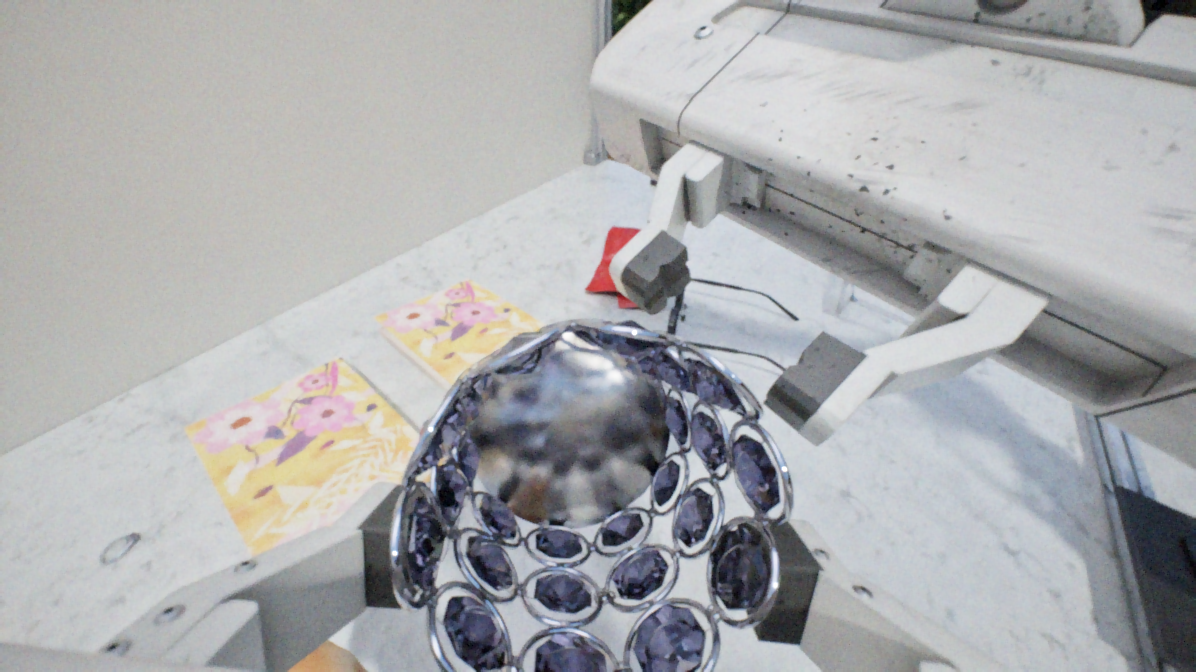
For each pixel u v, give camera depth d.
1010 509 0.315
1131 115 0.073
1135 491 0.304
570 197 0.747
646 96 0.118
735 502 0.320
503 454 0.119
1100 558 0.287
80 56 0.294
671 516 0.311
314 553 0.062
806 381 0.077
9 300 0.315
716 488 0.093
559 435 0.121
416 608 0.059
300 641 0.062
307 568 0.061
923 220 0.077
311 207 0.471
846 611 0.065
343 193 0.494
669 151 0.138
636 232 0.601
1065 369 0.081
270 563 0.059
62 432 0.364
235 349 0.446
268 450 0.310
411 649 0.249
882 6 0.106
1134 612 0.260
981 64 0.089
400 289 0.531
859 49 0.102
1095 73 0.079
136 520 0.306
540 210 0.706
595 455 0.123
